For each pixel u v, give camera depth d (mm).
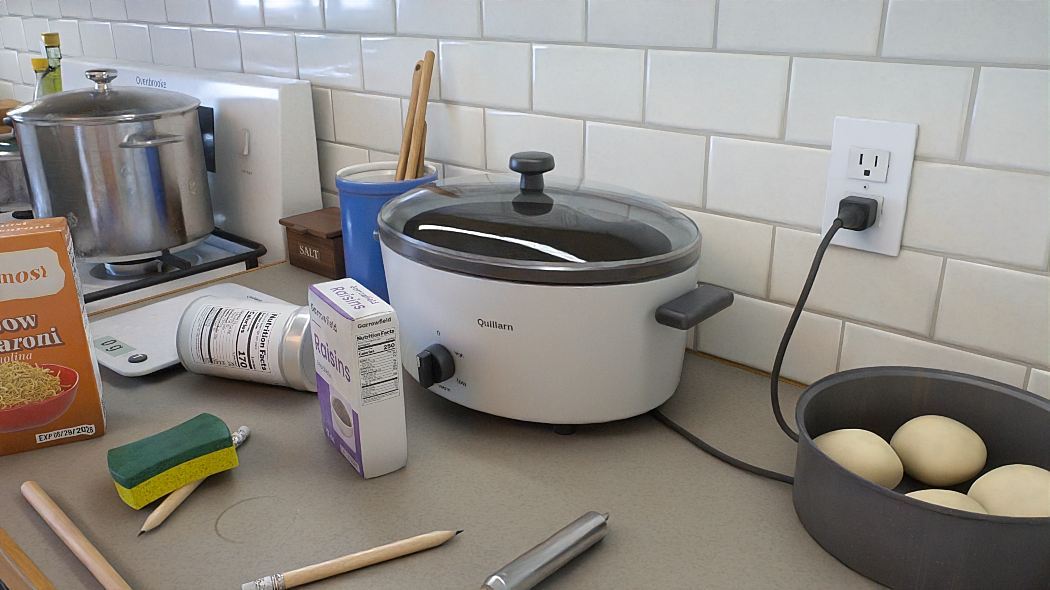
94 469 695
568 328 675
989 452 677
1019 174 651
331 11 1156
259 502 648
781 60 751
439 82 1054
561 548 558
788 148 770
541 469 688
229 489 665
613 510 634
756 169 796
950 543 518
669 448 717
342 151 1226
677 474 679
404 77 1093
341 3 1137
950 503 552
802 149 761
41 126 1068
